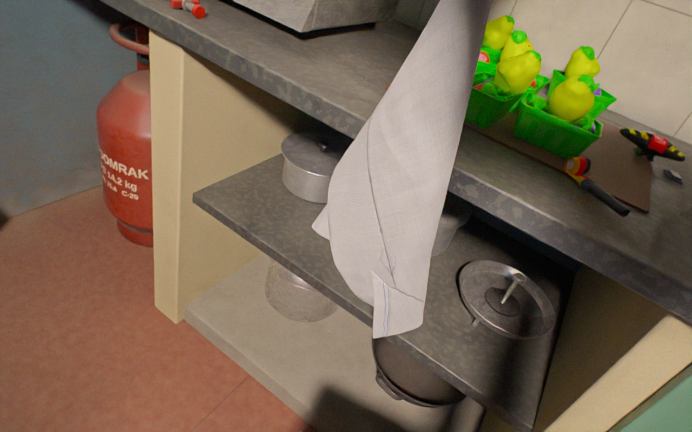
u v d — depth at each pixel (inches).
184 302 45.60
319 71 25.89
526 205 19.36
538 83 30.12
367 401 42.53
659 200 23.38
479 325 33.71
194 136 34.36
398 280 20.52
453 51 15.46
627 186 23.33
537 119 23.69
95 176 59.26
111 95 45.10
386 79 27.82
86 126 54.42
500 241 43.75
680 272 17.91
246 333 45.13
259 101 39.03
